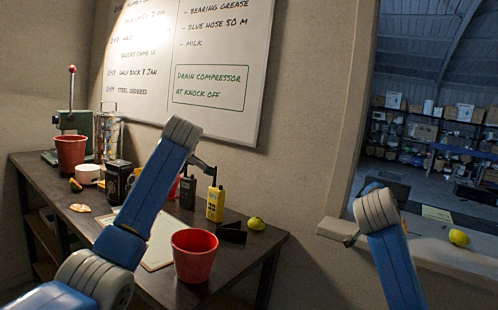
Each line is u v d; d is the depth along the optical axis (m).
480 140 6.515
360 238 0.628
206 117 0.969
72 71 1.108
